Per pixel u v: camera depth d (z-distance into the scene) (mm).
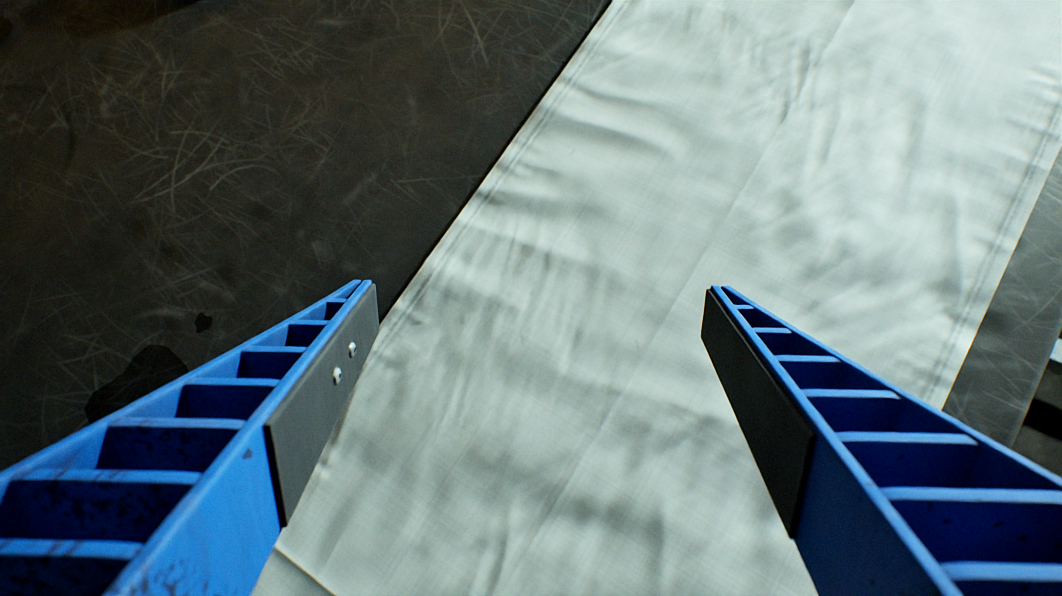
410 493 243
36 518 80
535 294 265
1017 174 256
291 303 281
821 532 87
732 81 289
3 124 342
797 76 285
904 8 291
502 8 325
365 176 299
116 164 322
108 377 280
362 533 240
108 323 289
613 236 269
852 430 100
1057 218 249
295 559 240
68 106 340
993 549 78
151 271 296
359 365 135
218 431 89
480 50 317
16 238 313
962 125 266
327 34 334
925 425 94
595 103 294
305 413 104
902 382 234
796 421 94
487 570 229
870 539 74
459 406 252
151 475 78
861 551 76
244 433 86
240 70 333
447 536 235
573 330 257
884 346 239
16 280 304
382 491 244
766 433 106
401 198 292
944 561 78
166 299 290
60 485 78
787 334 121
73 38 358
